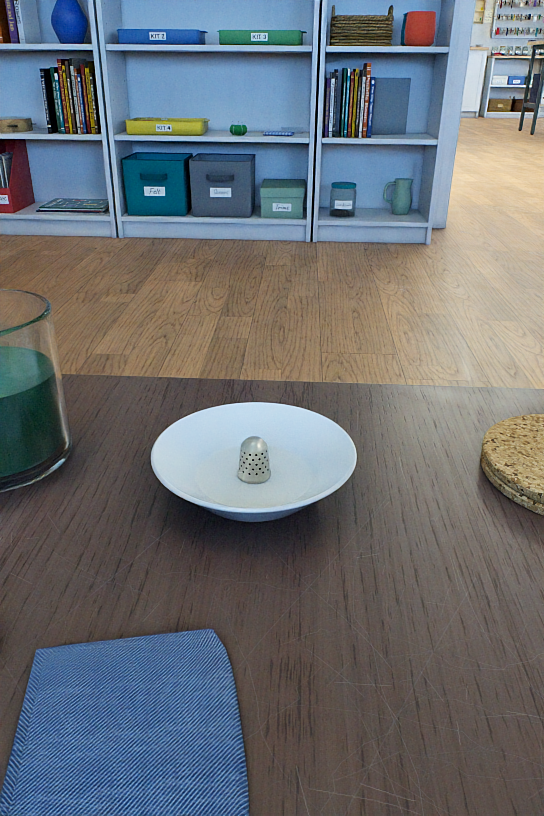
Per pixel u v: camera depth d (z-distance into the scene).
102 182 2.880
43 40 2.633
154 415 0.429
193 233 2.700
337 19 2.329
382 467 0.375
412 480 0.363
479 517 0.334
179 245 2.604
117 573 0.295
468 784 0.209
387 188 2.824
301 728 0.227
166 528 0.324
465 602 0.281
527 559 0.306
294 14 2.542
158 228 2.699
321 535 0.320
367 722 0.229
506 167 4.735
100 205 2.745
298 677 0.246
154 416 0.427
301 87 2.659
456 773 0.213
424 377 1.511
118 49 2.388
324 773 0.212
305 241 2.680
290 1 2.522
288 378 1.501
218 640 0.256
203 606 0.277
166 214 2.677
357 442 0.400
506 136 6.900
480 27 9.229
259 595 0.284
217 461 0.365
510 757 0.218
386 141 2.482
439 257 2.470
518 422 0.399
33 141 2.816
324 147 2.761
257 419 0.387
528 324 1.830
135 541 0.315
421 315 1.889
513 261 2.427
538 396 0.458
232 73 2.650
